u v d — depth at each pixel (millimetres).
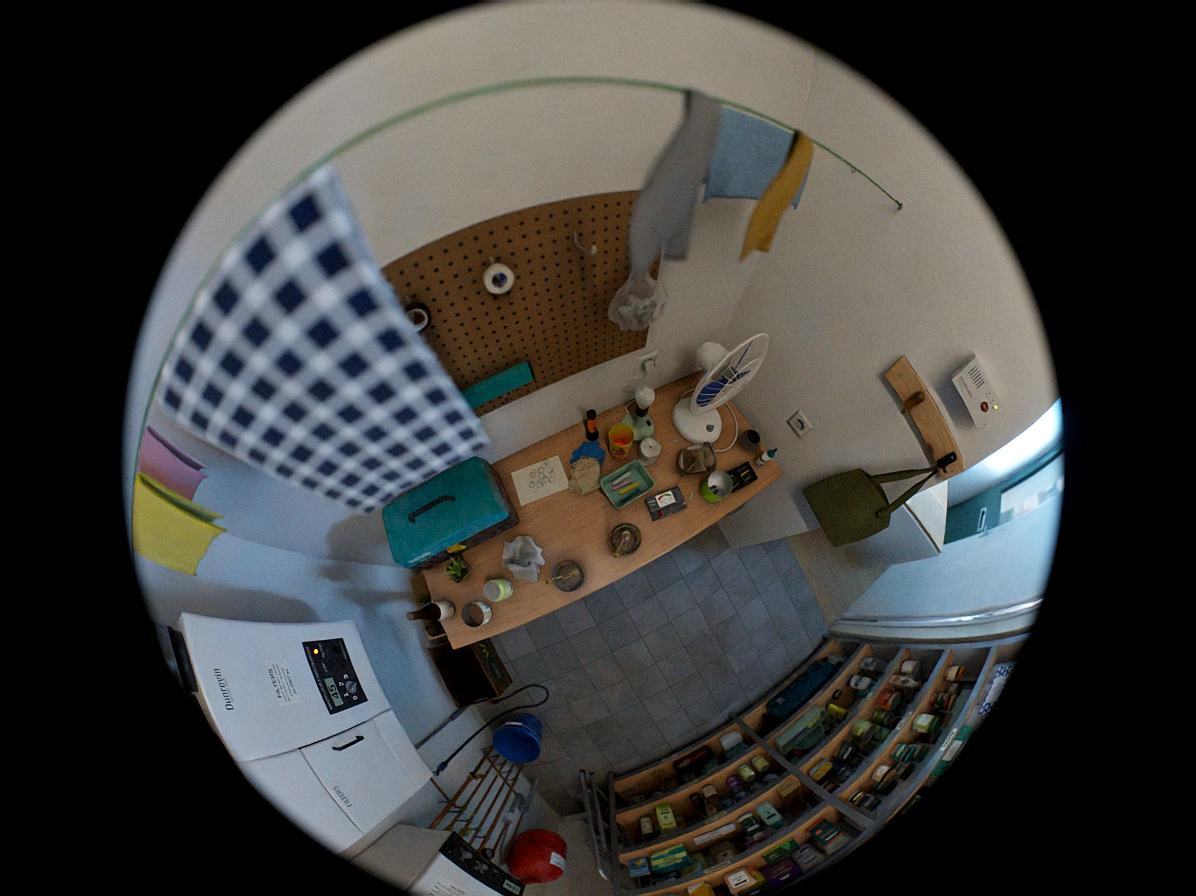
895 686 503
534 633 1489
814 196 333
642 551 855
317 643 402
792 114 166
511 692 1336
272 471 151
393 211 226
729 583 1564
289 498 512
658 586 1583
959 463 261
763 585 1540
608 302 568
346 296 106
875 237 267
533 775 1067
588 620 1518
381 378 168
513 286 433
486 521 740
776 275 601
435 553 733
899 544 1067
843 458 663
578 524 893
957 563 660
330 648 436
